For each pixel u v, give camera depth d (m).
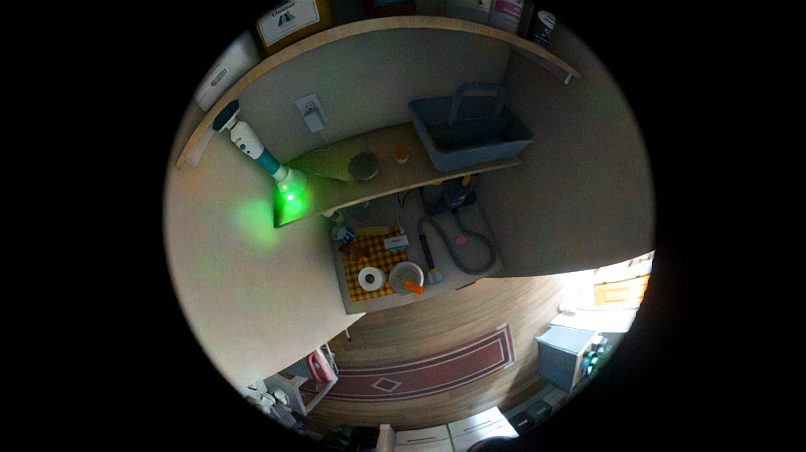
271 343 0.216
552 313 1.327
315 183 0.460
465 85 0.293
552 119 0.291
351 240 0.652
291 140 0.433
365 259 0.823
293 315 0.359
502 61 0.320
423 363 1.259
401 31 0.224
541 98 0.290
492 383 1.060
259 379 0.101
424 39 0.256
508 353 1.213
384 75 0.347
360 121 0.481
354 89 0.363
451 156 0.372
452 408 0.941
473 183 0.936
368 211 0.918
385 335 1.399
